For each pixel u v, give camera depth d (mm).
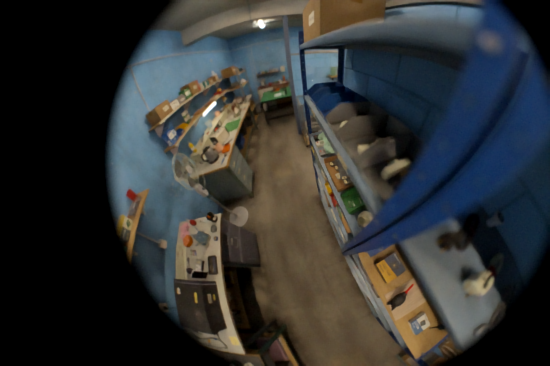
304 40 507
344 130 426
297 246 1421
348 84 818
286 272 1170
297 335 595
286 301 907
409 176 156
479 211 212
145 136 406
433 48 141
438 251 171
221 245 698
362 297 986
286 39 1513
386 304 387
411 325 256
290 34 2877
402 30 88
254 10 905
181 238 586
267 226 1567
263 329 455
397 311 347
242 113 2205
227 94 2516
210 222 792
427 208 134
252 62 3047
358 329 685
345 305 921
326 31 301
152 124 464
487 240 154
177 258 429
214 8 494
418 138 356
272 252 1325
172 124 808
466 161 263
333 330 682
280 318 732
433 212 125
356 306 908
